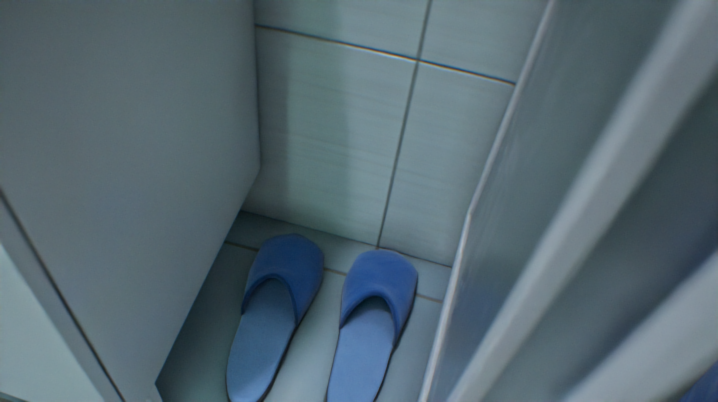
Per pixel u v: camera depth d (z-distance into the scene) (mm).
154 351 602
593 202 194
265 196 817
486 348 298
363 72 596
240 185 707
